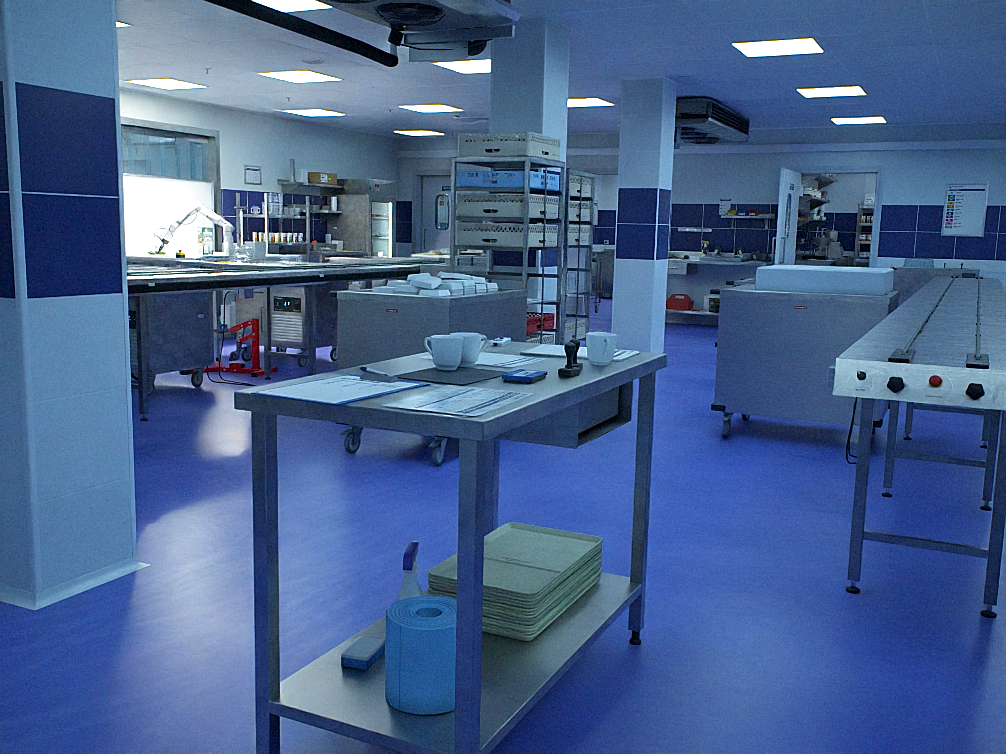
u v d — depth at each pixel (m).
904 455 4.654
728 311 5.873
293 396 1.977
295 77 9.253
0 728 2.402
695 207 13.256
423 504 4.396
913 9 5.997
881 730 2.486
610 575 2.980
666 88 8.785
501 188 5.929
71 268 3.167
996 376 2.653
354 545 3.812
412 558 2.385
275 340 8.569
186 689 2.615
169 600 3.223
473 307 5.159
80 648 2.852
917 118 11.439
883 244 12.263
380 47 7.621
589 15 6.322
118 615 3.093
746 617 3.189
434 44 5.530
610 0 5.902
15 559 3.182
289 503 4.365
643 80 8.783
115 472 3.406
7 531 3.182
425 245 15.415
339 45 5.070
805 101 10.161
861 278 5.550
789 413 5.790
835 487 4.867
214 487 4.602
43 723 2.428
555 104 6.557
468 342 2.452
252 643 2.906
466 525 1.863
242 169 12.054
